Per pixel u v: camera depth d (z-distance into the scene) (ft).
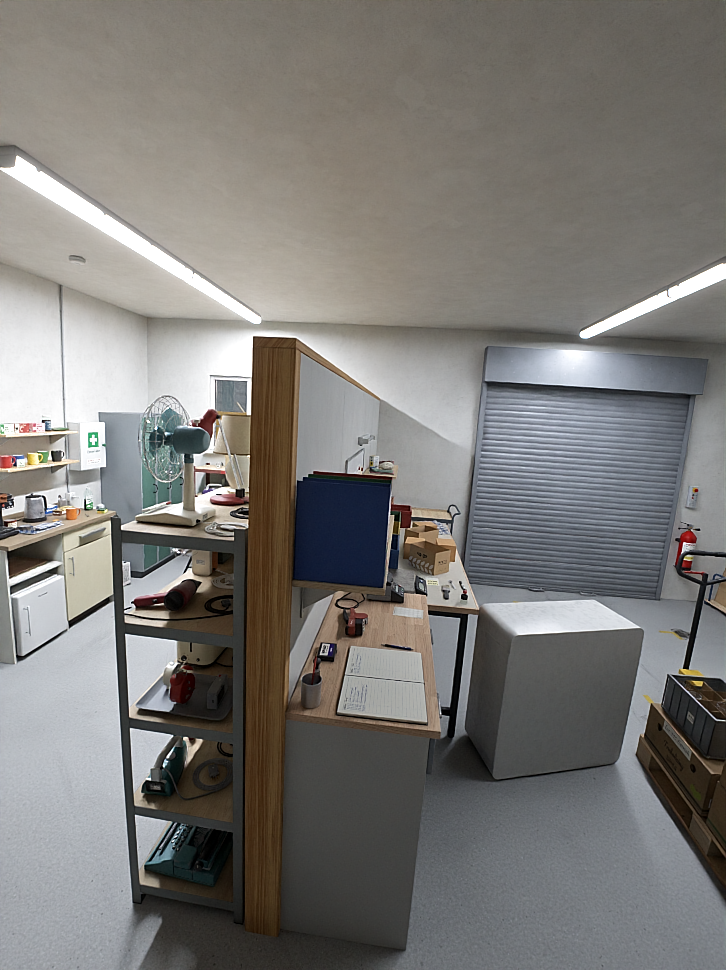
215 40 3.832
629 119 4.501
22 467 11.196
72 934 4.917
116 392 15.727
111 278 11.852
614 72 3.893
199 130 5.190
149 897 5.415
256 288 12.197
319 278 10.957
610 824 6.864
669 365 14.822
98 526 12.660
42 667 10.057
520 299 11.654
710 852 6.260
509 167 5.599
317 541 4.443
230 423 6.491
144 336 17.118
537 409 16.085
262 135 5.242
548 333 15.690
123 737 4.935
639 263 8.487
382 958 4.935
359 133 5.107
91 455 14.016
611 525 16.324
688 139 4.718
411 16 3.487
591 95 4.212
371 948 5.032
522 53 3.779
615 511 16.227
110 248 9.480
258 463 4.189
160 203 7.208
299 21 3.596
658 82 3.955
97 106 4.791
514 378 15.447
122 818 6.485
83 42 3.877
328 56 3.967
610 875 6.028
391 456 16.996
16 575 10.341
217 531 4.585
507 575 16.999
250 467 4.203
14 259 10.466
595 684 7.699
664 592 16.666
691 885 5.891
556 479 16.313
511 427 16.256
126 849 6.015
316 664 5.126
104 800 6.764
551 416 16.041
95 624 12.218
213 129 5.161
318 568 4.487
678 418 15.595
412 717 4.642
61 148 5.651
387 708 4.766
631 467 15.989
